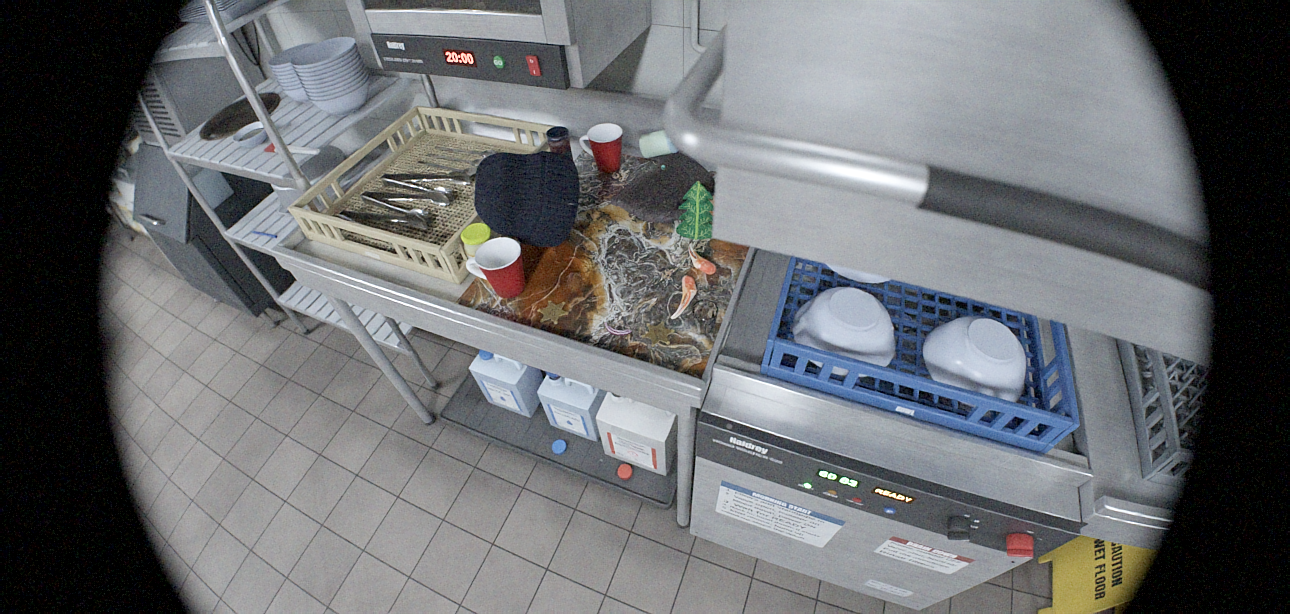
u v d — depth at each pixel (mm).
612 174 1273
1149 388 782
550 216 969
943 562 924
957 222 409
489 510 1578
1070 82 297
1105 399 792
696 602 1383
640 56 1202
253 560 1449
